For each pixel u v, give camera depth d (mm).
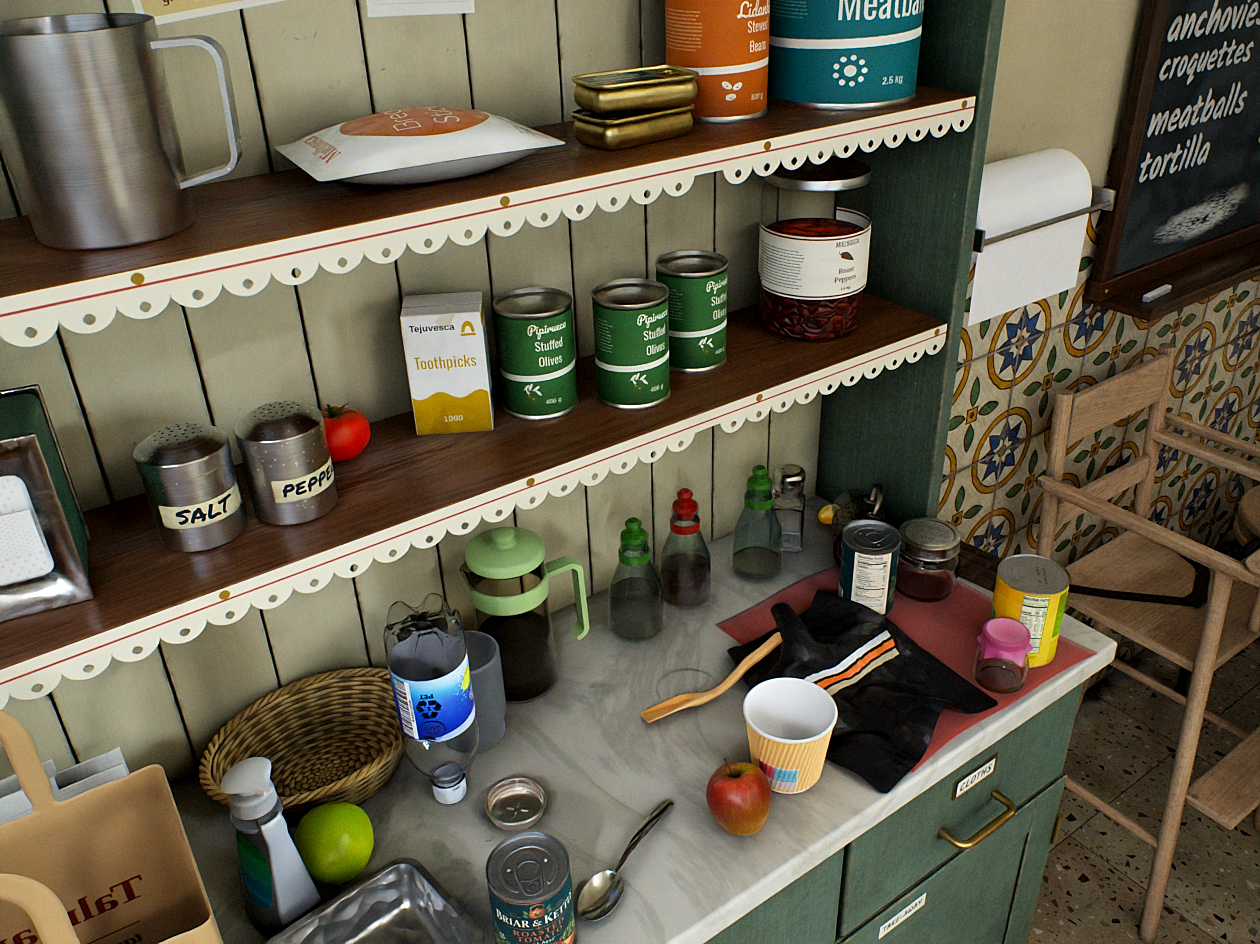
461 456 975
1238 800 1767
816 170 1129
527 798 1037
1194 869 2031
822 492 1505
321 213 779
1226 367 2234
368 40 896
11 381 835
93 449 894
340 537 862
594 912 920
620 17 1030
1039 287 1433
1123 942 1899
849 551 1230
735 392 1078
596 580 1317
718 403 1057
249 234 738
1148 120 1648
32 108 664
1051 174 1381
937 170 1169
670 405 1056
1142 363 1856
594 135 918
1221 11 1650
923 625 1255
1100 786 2217
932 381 1273
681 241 1185
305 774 1067
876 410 1365
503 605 1089
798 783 1025
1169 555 1959
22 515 744
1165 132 1690
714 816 982
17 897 566
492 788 1031
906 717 1093
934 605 1288
